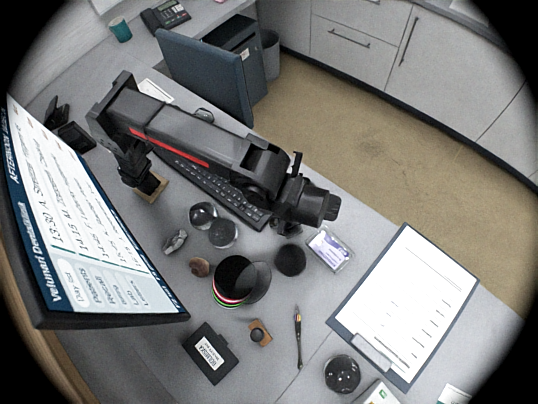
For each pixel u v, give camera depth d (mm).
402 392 467
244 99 821
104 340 561
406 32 1201
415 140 1549
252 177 308
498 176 1388
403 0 1081
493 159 1424
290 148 1622
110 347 557
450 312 515
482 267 1199
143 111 314
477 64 1059
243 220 663
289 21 1670
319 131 1652
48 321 175
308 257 606
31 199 274
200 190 714
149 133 313
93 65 1050
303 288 579
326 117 1693
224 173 335
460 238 1275
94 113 296
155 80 937
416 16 1100
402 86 1474
